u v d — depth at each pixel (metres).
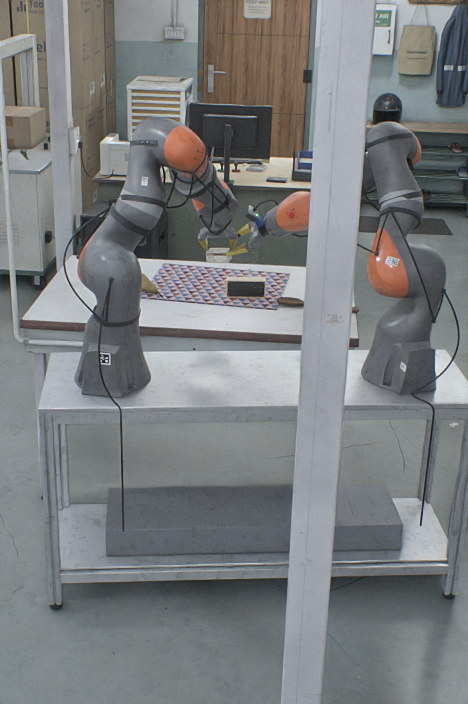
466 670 2.928
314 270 1.990
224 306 3.586
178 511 3.235
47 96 6.557
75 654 2.953
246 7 7.450
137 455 4.069
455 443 4.228
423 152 7.453
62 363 3.150
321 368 2.075
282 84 7.650
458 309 5.742
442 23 7.364
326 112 1.864
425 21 7.370
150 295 3.664
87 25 6.525
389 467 4.025
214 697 2.801
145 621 3.099
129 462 4.014
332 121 1.869
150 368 3.129
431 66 7.493
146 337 3.415
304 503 2.210
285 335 3.350
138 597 3.209
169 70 7.690
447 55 7.377
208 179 3.024
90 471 3.942
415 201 2.976
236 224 5.418
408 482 3.918
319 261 1.982
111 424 4.317
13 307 3.392
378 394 2.990
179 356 3.222
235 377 3.080
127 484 3.856
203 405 2.894
